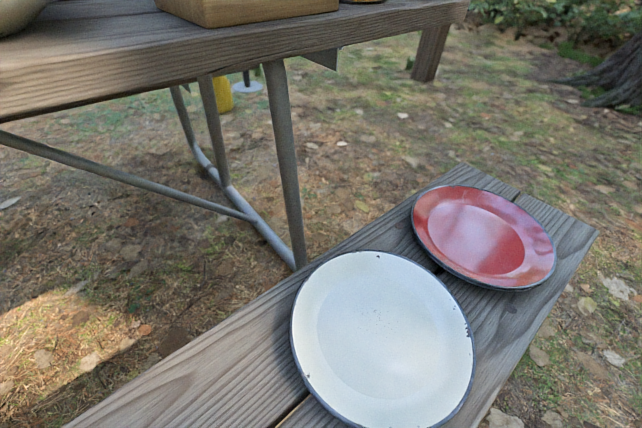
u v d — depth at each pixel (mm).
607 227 1136
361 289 413
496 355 360
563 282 442
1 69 209
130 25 302
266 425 303
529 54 2919
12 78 214
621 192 1304
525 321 394
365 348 354
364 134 1620
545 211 559
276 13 338
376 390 321
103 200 1164
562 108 1960
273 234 1007
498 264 453
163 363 342
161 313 828
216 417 306
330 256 465
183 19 331
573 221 541
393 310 391
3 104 219
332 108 1856
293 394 323
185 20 327
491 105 1968
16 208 1115
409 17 451
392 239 495
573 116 1876
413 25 468
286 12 346
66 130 1553
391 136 1614
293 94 2003
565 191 1298
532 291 429
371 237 497
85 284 888
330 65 445
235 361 346
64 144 1453
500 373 345
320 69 2396
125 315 820
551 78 2406
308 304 384
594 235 516
